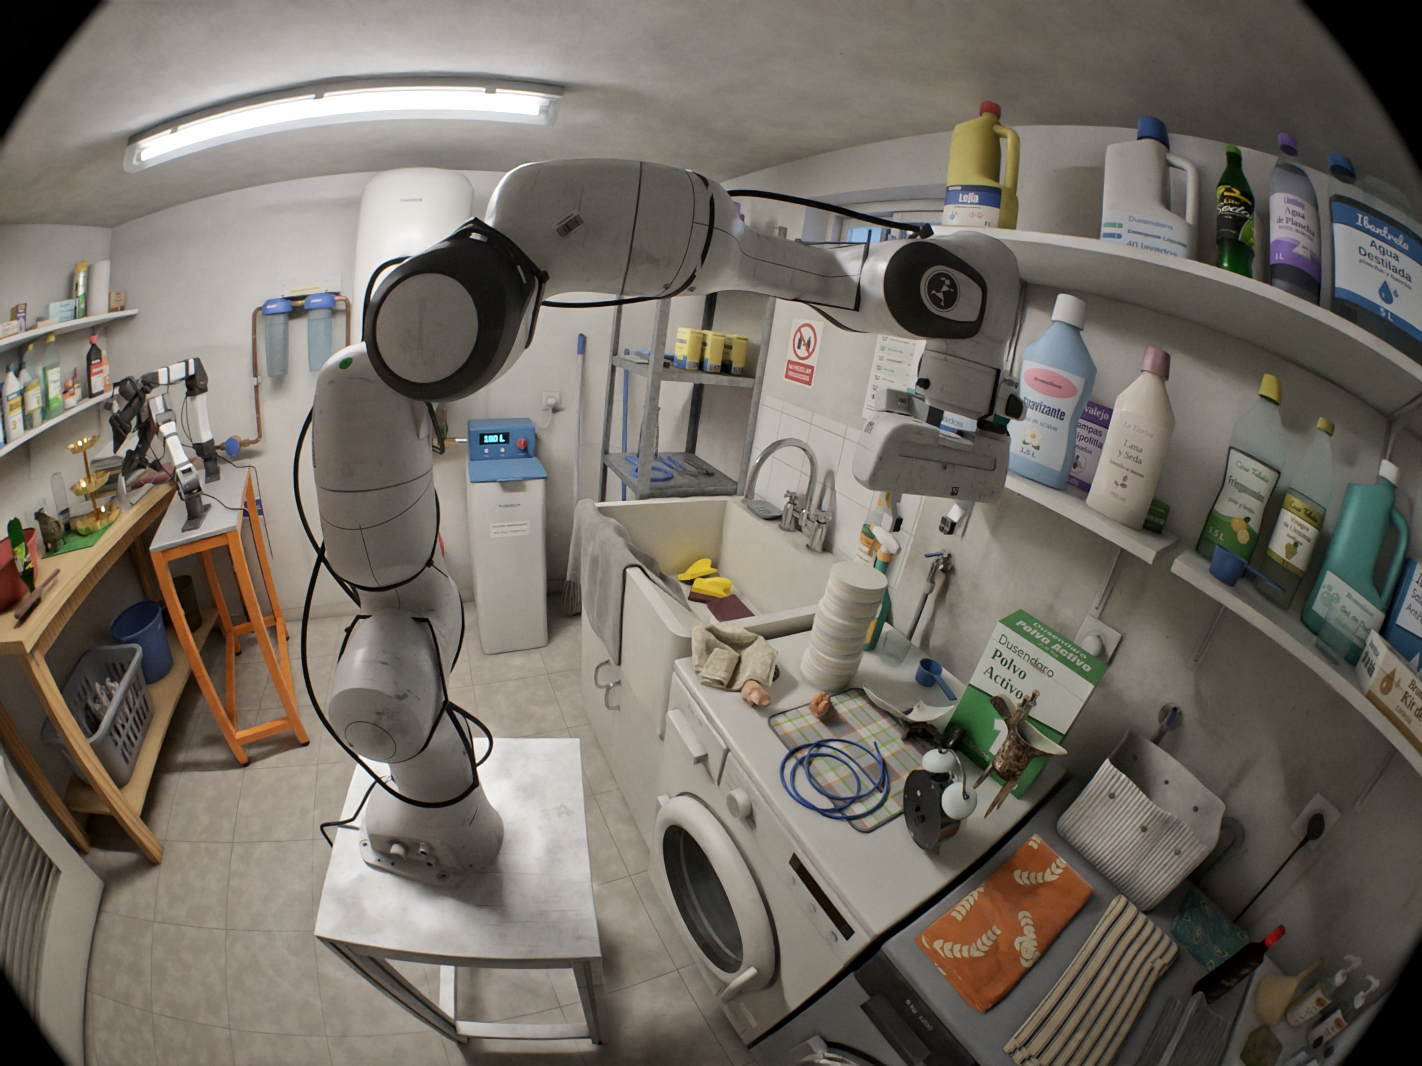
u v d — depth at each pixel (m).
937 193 0.948
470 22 0.504
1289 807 0.331
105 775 0.582
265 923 0.772
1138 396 0.483
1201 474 0.533
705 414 1.980
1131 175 0.410
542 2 0.478
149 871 0.651
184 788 0.988
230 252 1.152
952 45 0.470
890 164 0.985
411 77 0.672
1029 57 0.410
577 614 2.495
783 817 0.647
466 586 2.391
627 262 0.310
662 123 1.107
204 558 1.415
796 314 1.419
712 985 0.968
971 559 0.998
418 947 0.425
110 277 0.788
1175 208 0.443
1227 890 0.400
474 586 2.192
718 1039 0.862
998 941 0.441
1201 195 0.385
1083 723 0.758
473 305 0.252
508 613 2.054
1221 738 0.492
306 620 0.379
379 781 0.434
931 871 0.558
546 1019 0.845
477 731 1.694
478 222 0.255
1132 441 0.501
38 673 0.382
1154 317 0.555
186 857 0.787
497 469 1.866
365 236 1.215
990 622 0.962
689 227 0.300
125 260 0.811
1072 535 0.778
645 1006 0.929
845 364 1.272
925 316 0.368
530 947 0.471
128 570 1.259
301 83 0.521
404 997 0.511
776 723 0.807
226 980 0.546
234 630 1.607
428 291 0.236
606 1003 0.920
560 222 0.280
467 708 1.785
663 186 0.285
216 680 1.473
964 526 1.002
